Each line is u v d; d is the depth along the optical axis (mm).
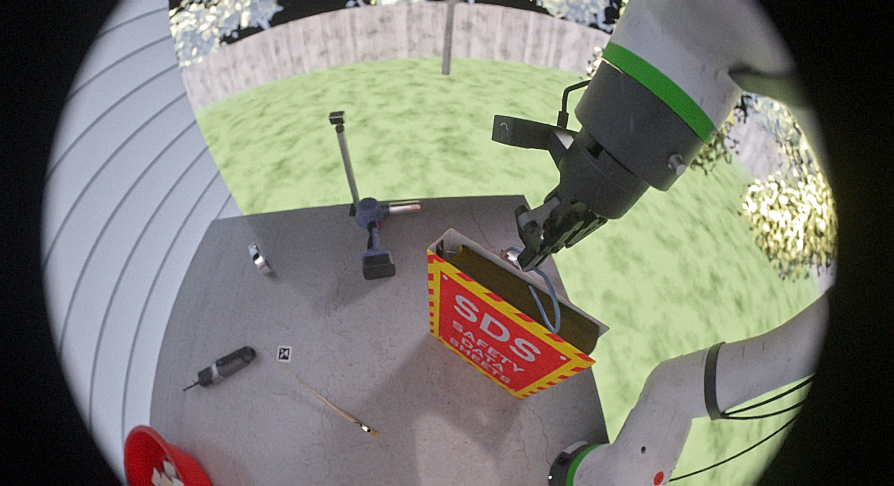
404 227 797
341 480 344
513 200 890
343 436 412
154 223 542
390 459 388
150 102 417
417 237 771
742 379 133
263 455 346
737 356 161
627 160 130
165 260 597
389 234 778
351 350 544
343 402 463
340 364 520
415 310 618
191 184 753
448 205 865
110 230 319
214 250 719
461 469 377
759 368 110
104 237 291
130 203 412
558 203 195
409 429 434
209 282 631
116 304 320
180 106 595
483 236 777
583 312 284
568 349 260
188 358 454
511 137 208
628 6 87
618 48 105
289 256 715
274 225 800
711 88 68
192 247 767
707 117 81
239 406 411
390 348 553
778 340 93
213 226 799
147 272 494
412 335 575
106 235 300
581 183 174
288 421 415
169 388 373
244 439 359
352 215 824
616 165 147
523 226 208
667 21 56
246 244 741
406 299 637
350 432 420
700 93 74
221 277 648
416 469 377
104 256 288
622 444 242
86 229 207
